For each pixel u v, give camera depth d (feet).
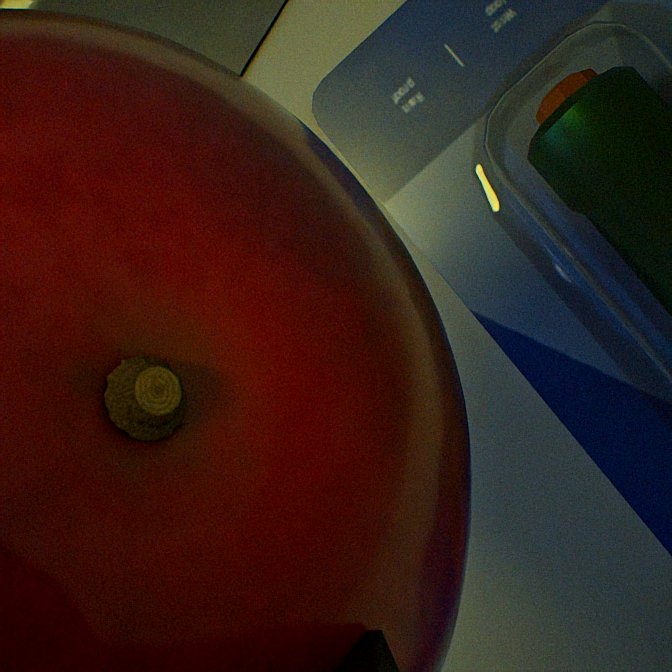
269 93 1.040
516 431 0.999
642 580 0.980
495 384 1.002
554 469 0.993
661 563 0.977
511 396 1.000
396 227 1.018
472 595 1.008
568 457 0.991
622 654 0.983
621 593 0.983
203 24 1.047
